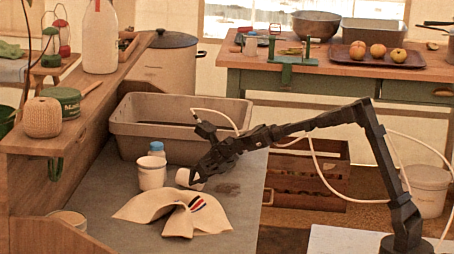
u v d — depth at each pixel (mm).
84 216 1968
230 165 2336
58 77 4709
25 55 4600
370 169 4816
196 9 4689
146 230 2138
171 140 2516
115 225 2156
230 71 3980
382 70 3871
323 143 4452
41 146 1757
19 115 4467
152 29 4749
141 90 2815
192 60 4185
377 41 4247
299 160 4178
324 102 4786
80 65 2355
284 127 2155
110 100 2729
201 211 2219
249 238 2123
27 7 4747
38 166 1992
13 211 1834
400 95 3949
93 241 1808
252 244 2094
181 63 4126
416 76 3849
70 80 2214
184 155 2534
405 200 2042
